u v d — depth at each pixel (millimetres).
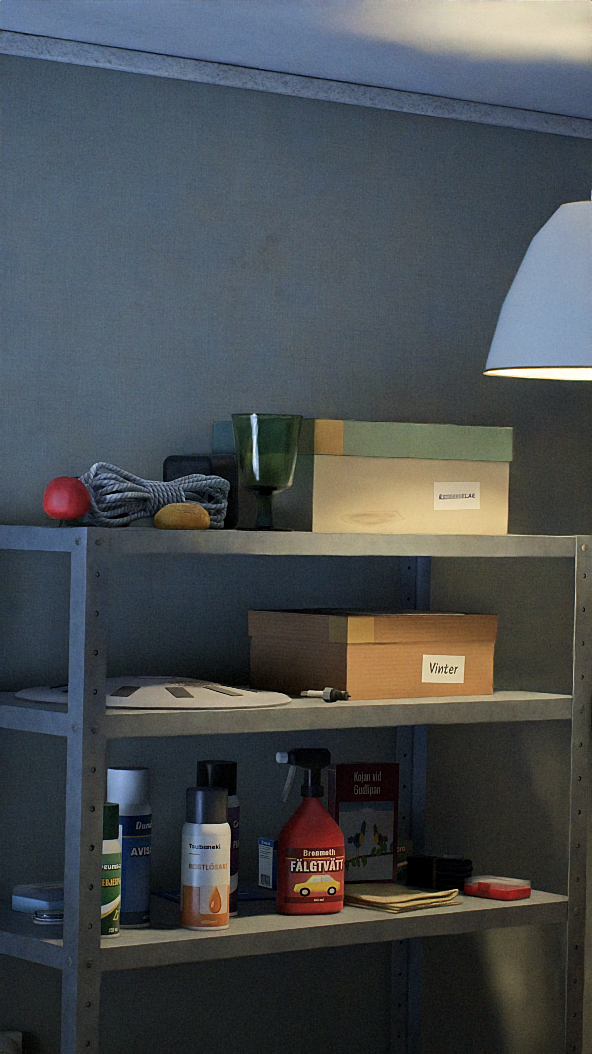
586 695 3899
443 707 3729
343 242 4133
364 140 4155
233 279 4002
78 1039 3354
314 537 3580
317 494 3690
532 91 4167
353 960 4170
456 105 4249
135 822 3540
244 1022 4039
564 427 4434
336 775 3923
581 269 3426
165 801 3940
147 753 3918
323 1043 4136
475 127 4299
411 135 4215
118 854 3462
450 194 4268
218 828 3540
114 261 3867
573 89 4139
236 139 4000
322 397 4112
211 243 3975
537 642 4405
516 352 3447
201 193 3962
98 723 3365
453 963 4301
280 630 3826
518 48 3788
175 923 3591
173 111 3928
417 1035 4199
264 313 4039
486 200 4317
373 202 4169
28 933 3480
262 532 3525
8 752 3769
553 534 4423
